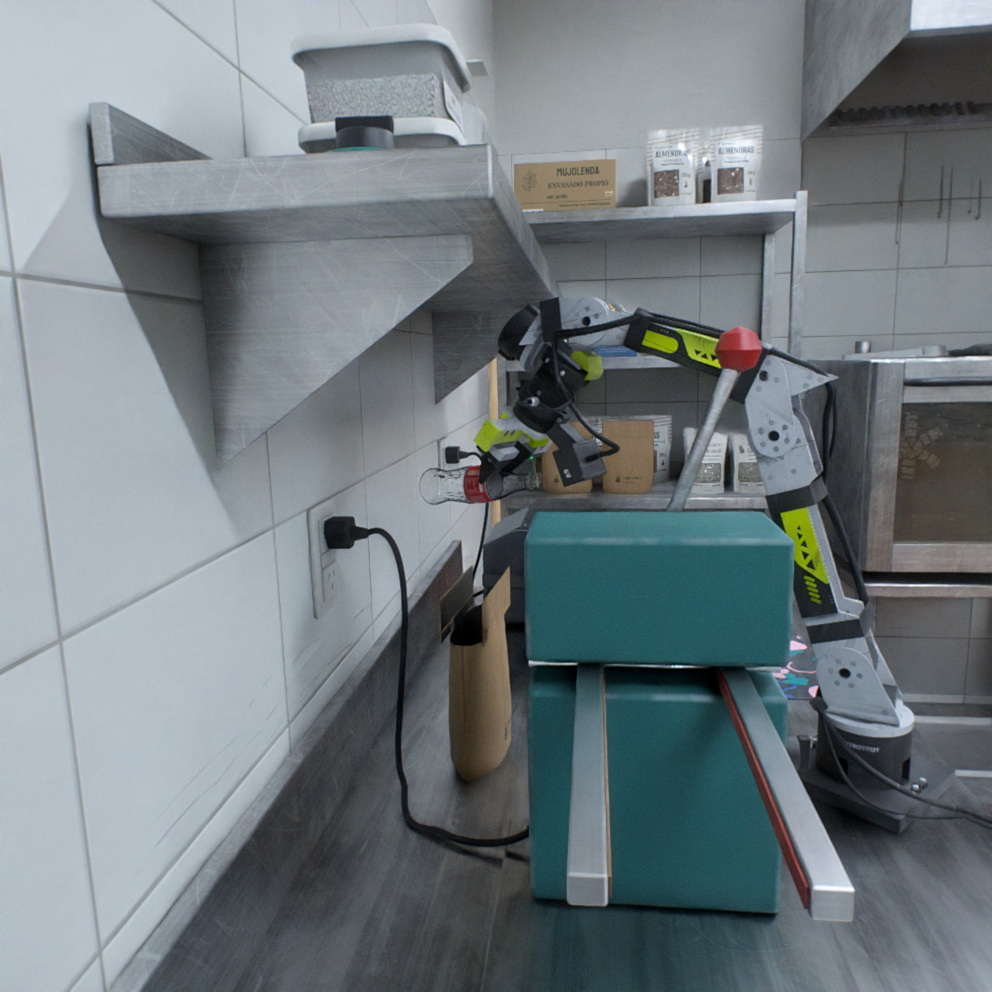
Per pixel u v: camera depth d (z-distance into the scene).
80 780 0.455
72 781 0.448
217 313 0.587
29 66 0.415
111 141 0.457
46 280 0.428
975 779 2.115
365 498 1.025
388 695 1.039
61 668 0.439
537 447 1.016
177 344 0.562
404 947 0.631
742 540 0.598
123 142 0.468
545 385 0.942
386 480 1.130
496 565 1.357
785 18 2.332
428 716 1.042
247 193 0.451
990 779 2.113
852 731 0.811
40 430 0.423
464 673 0.847
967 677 2.601
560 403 0.947
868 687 0.808
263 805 0.662
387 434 1.136
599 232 2.306
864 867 0.715
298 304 0.578
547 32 2.418
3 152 0.397
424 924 0.657
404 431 1.239
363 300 0.572
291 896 0.695
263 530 0.708
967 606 2.561
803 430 0.808
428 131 0.592
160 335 0.540
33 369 0.417
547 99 2.452
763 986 0.576
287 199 0.449
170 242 0.553
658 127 2.427
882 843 0.750
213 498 0.615
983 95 2.304
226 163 0.449
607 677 0.662
